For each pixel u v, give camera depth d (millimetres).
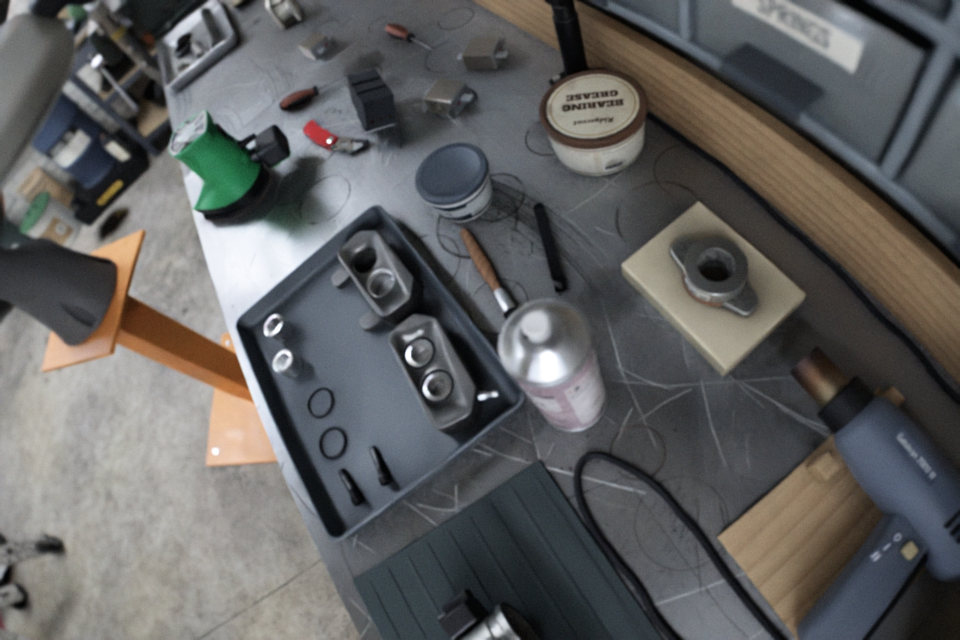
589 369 358
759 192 510
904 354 404
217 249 739
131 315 1144
